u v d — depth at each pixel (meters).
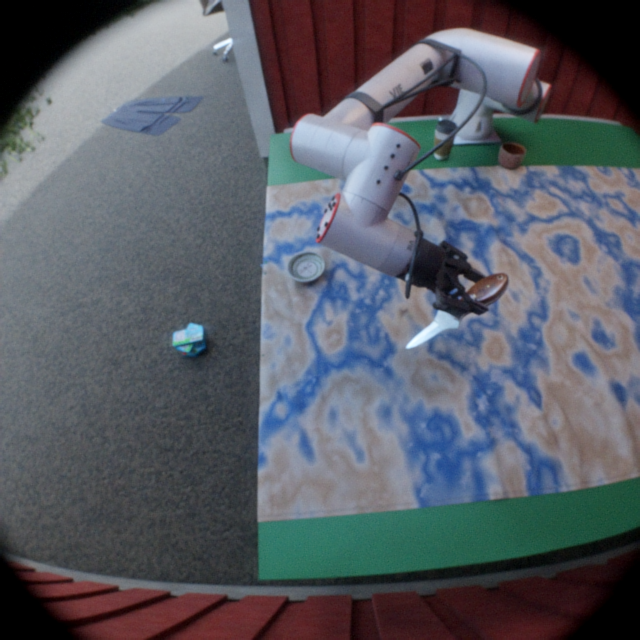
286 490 0.601
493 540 0.533
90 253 2.113
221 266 1.942
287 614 0.845
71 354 1.748
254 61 1.577
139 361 1.689
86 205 2.378
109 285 1.958
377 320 0.752
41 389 1.661
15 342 1.828
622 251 0.790
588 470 0.565
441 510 0.564
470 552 0.528
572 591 0.693
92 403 1.599
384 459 0.613
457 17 1.397
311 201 0.955
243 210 2.155
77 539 1.298
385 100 0.521
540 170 0.954
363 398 0.670
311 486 0.601
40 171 2.755
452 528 0.549
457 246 0.833
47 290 1.998
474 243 0.834
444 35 0.569
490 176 0.952
